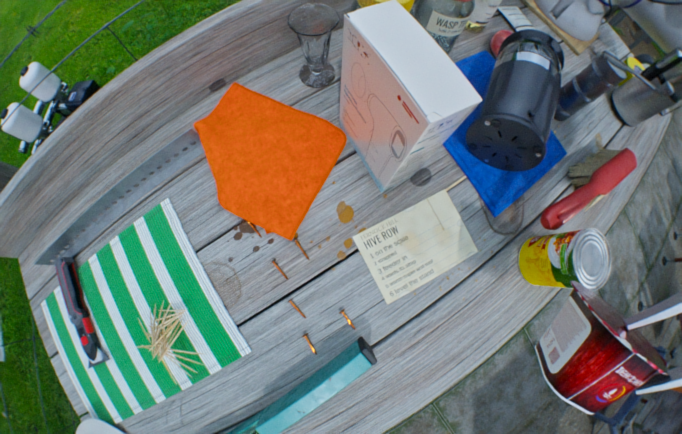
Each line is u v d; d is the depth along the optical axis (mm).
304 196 336
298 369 305
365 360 263
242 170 324
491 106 272
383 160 275
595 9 313
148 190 339
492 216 338
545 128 248
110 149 320
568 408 986
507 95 259
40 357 979
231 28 281
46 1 1466
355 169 346
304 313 316
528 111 244
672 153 1265
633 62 352
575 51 393
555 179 348
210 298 314
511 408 1005
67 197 325
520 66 261
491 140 294
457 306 318
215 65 320
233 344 305
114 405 284
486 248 331
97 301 309
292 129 342
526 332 1069
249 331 312
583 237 234
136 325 306
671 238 1143
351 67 224
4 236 263
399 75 168
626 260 1121
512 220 337
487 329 313
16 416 887
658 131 377
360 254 328
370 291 321
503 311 317
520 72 259
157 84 287
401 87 170
